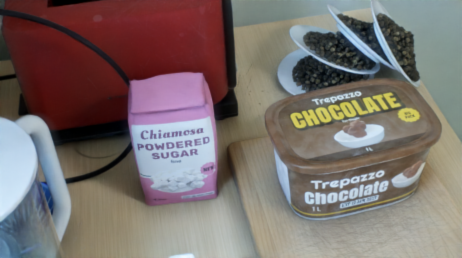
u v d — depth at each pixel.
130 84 0.719
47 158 0.618
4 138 0.513
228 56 0.842
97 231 0.760
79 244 0.747
